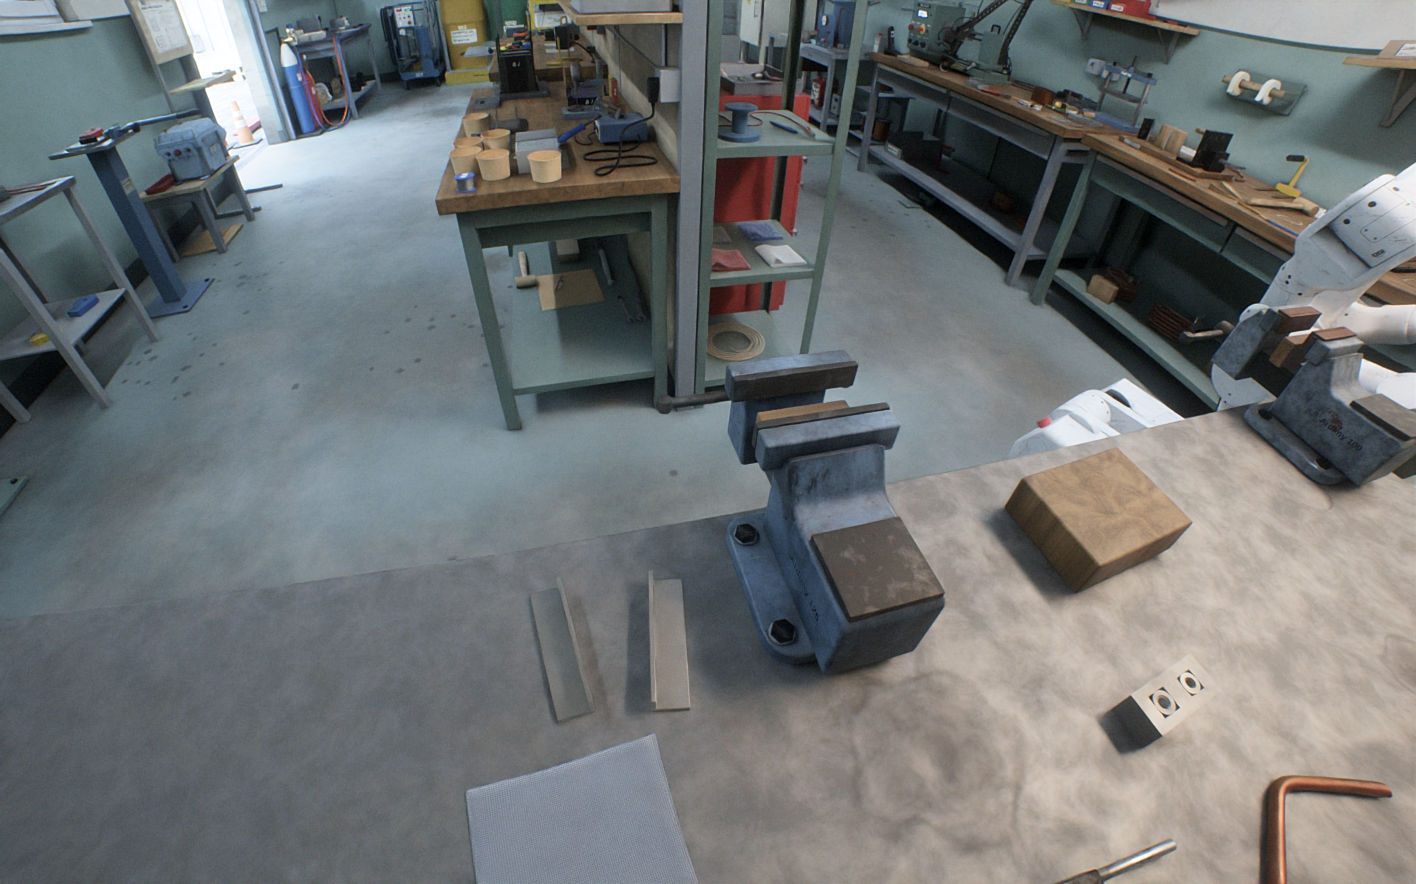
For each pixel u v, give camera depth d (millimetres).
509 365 2260
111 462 1812
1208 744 394
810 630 455
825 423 471
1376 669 429
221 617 477
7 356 1808
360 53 6830
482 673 456
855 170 4161
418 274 2840
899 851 358
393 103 6047
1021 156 3332
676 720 432
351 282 2790
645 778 396
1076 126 2302
